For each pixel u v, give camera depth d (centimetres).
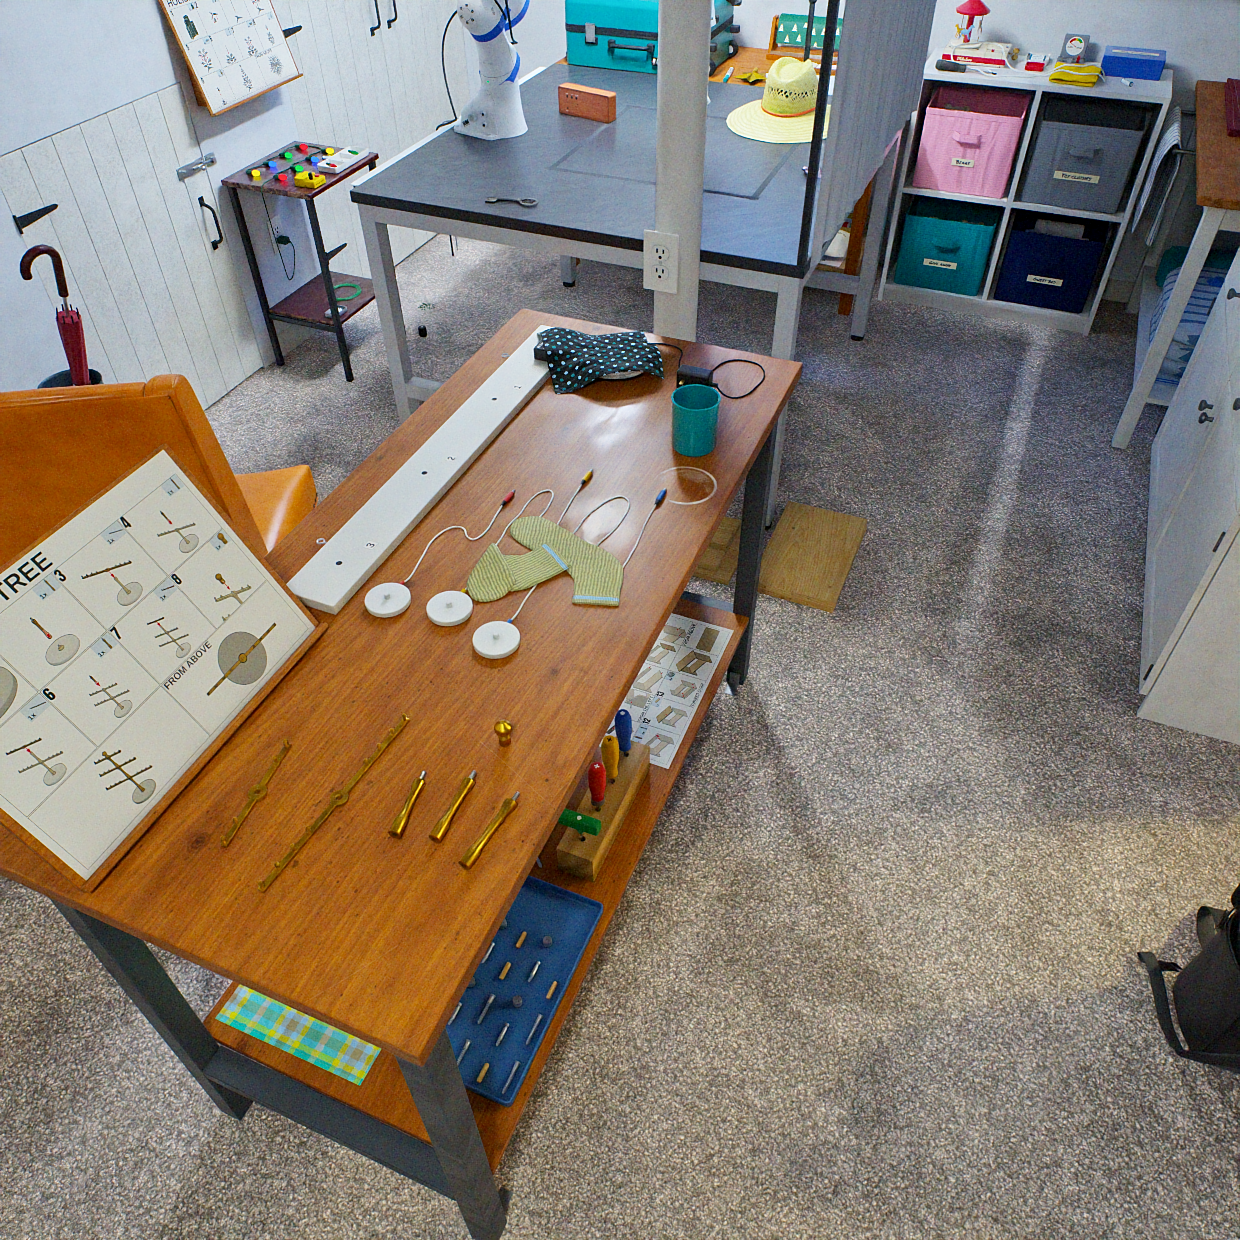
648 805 187.6
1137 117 338.9
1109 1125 167.9
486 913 103.8
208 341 325.8
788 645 251.2
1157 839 208.7
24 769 102.8
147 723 113.7
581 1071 175.3
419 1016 95.9
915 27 269.4
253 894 105.7
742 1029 180.4
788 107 288.8
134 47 271.4
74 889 106.4
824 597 258.9
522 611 137.1
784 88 285.9
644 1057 177.0
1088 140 325.7
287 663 128.0
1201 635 211.9
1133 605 260.6
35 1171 164.4
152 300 300.1
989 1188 161.2
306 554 146.5
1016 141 334.8
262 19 304.8
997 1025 180.5
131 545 115.5
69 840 105.2
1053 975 187.3
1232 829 210.3
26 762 103.1
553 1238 156.7
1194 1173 162.5
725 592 265.8
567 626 134.9
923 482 300.8
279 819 112.6
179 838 110.9
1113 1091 171.9
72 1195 161.8
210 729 119.5
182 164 297.1
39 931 195.9
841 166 227.2
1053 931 193.8
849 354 357.2
